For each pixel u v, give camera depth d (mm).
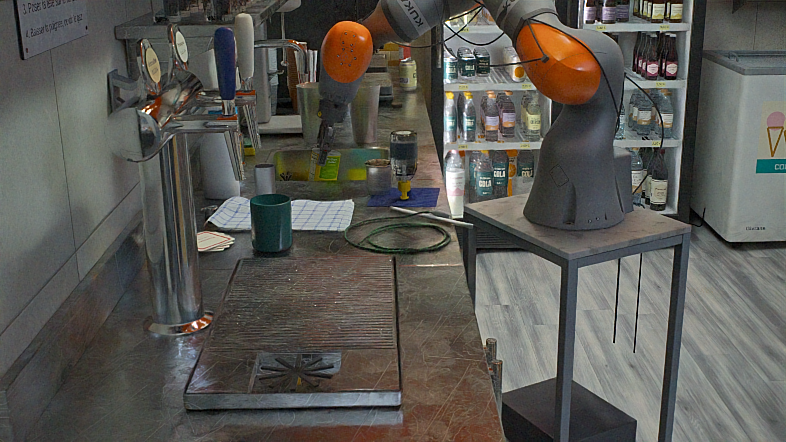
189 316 1521
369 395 1272
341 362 1354
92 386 1350
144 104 1299
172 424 1245
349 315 1515
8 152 1228
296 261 1757
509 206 2334
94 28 1607
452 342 1474
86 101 1558
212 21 1766
